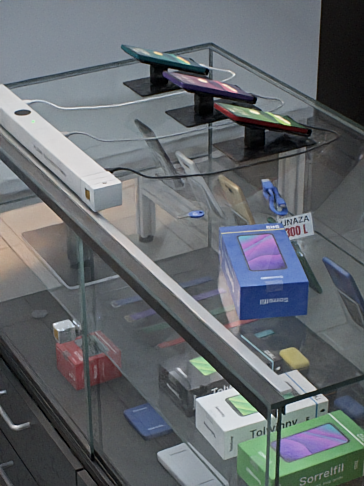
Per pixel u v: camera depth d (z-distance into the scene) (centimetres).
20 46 249.3
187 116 224.2
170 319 167.4
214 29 268.7
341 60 383.4
